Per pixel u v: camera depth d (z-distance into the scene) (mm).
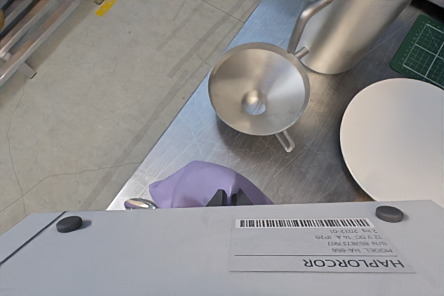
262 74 444
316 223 70
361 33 383
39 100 1422
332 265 56
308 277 53
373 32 384
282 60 428
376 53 503
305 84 411
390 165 441
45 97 1427
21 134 1374
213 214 78
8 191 1301
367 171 435
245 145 455
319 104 476
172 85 1453
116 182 1319
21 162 1338
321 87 484
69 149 1357
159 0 1590
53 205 1288
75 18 1552
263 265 57
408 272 53
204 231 70
